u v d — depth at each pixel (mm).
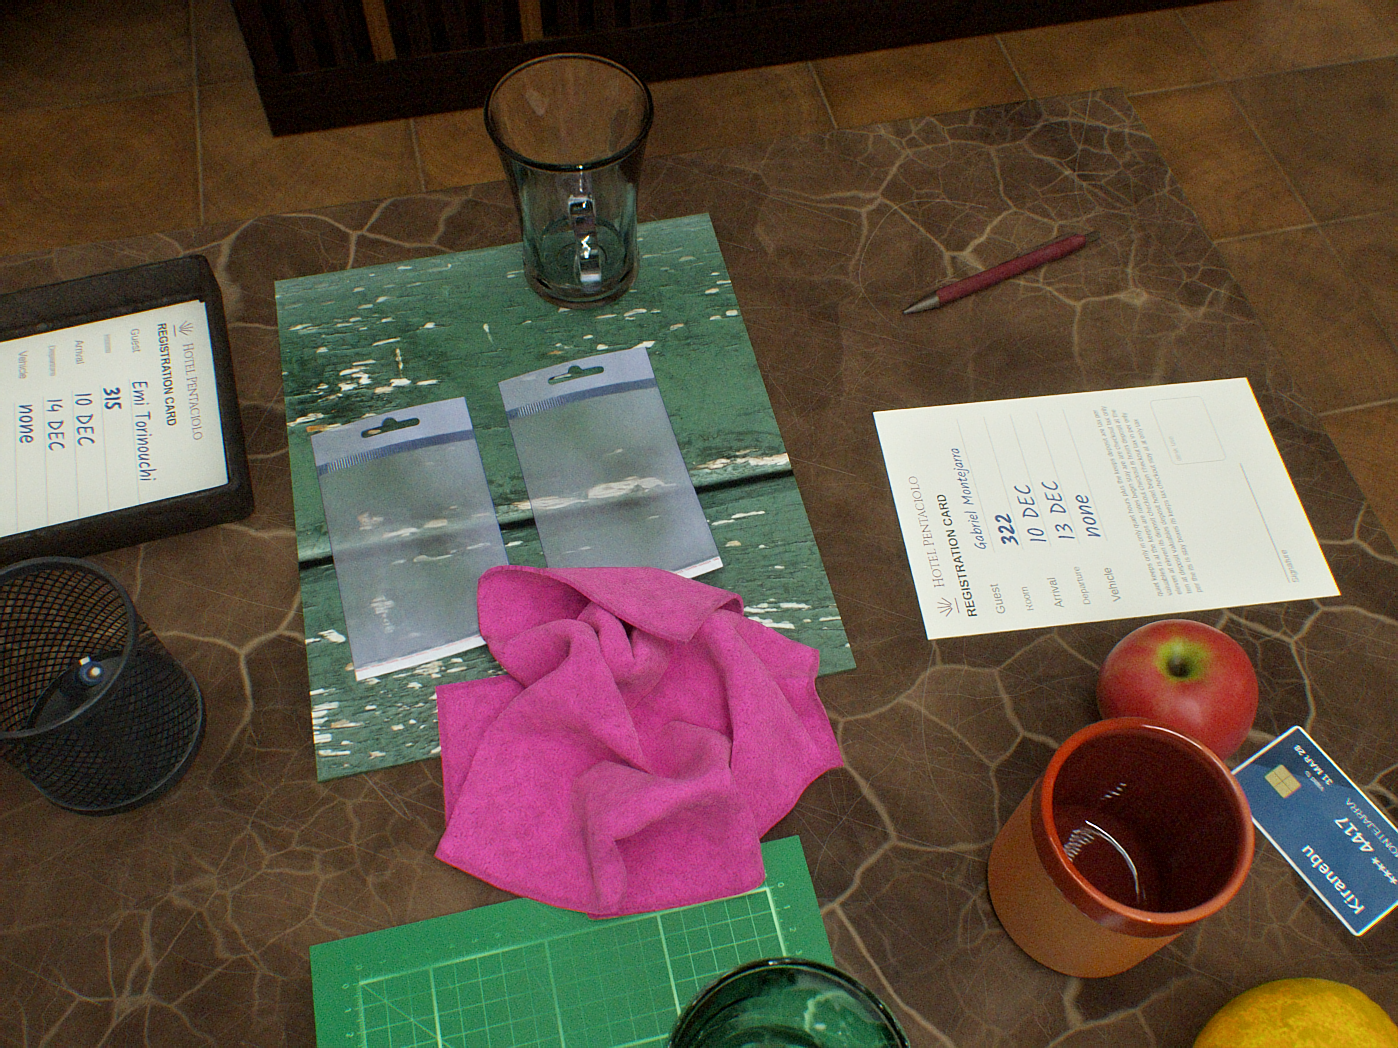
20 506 657
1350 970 556
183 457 674
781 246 768
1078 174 804
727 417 699
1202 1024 544
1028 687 622
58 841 574
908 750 605
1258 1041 482
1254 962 557
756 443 690
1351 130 1991
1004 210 787
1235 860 481
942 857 578
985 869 576
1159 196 796
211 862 571
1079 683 624
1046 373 722
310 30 1799
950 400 711
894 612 642
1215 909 467
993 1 2031
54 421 684
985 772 600
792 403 708
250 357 717
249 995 542
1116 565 657
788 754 587
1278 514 675
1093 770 543
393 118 1954
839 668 623
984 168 805
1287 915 568
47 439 678
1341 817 591
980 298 750
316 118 1922
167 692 559
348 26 1803
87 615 582
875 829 585
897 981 550
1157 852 560
